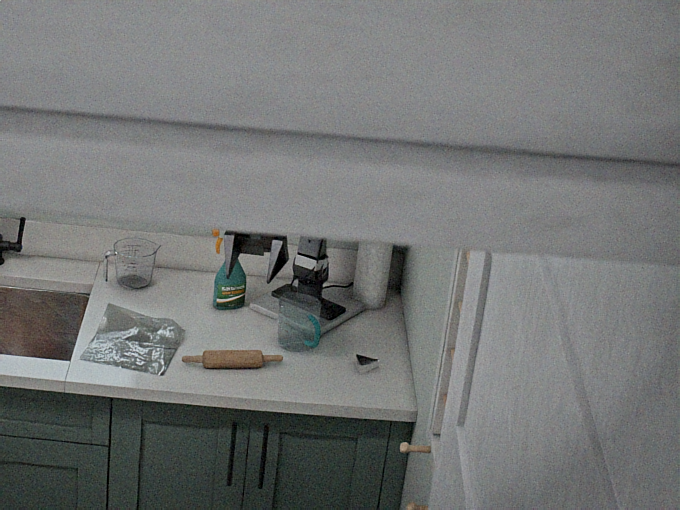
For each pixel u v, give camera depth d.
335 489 3.227
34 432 3.194
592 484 0.899
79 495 3.247
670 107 0.318
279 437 3.175
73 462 3.217
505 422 1.321
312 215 0.314
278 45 0.316
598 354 0.969
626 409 0.871
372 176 0.311
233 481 3.219
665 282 0.816
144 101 0.321
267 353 3.302
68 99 0.322
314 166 0.310
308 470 3.212
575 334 1.054
